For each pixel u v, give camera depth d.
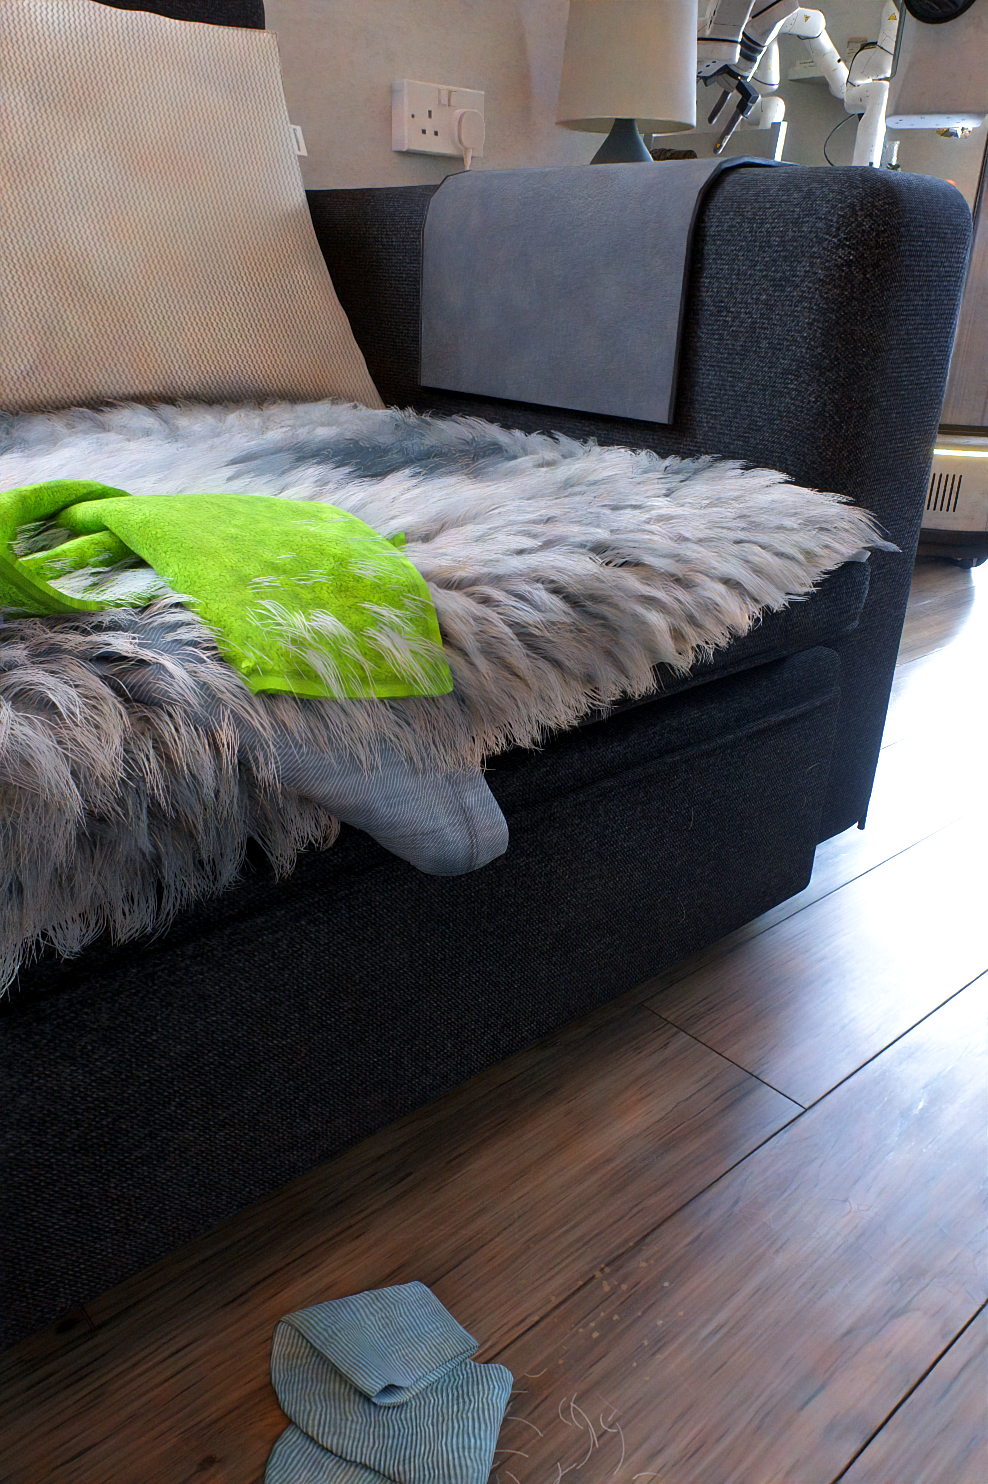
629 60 1.576
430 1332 0.623
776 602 0.678
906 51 2.061
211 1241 0.689
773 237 0.843
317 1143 0.628
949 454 2.175
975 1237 0.711
